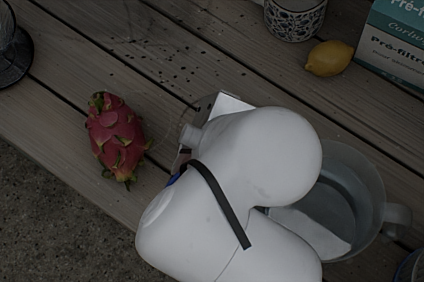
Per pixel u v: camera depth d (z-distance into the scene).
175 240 0.441
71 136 0.911
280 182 0.459
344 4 0.956
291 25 0.885
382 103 0.903
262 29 0.950
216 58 0.938
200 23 0.958
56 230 1.693
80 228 1.691
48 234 1.690
